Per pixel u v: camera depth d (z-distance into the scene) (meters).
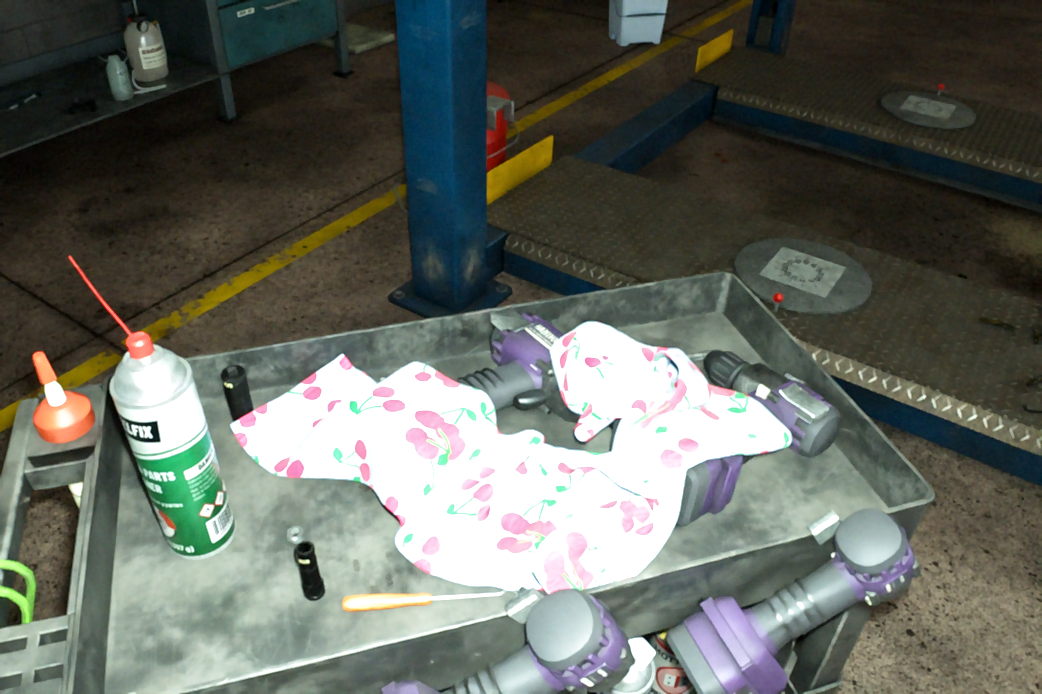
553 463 0.847
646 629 0.758
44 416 0.821
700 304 1.110
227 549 0.792
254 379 0.966
